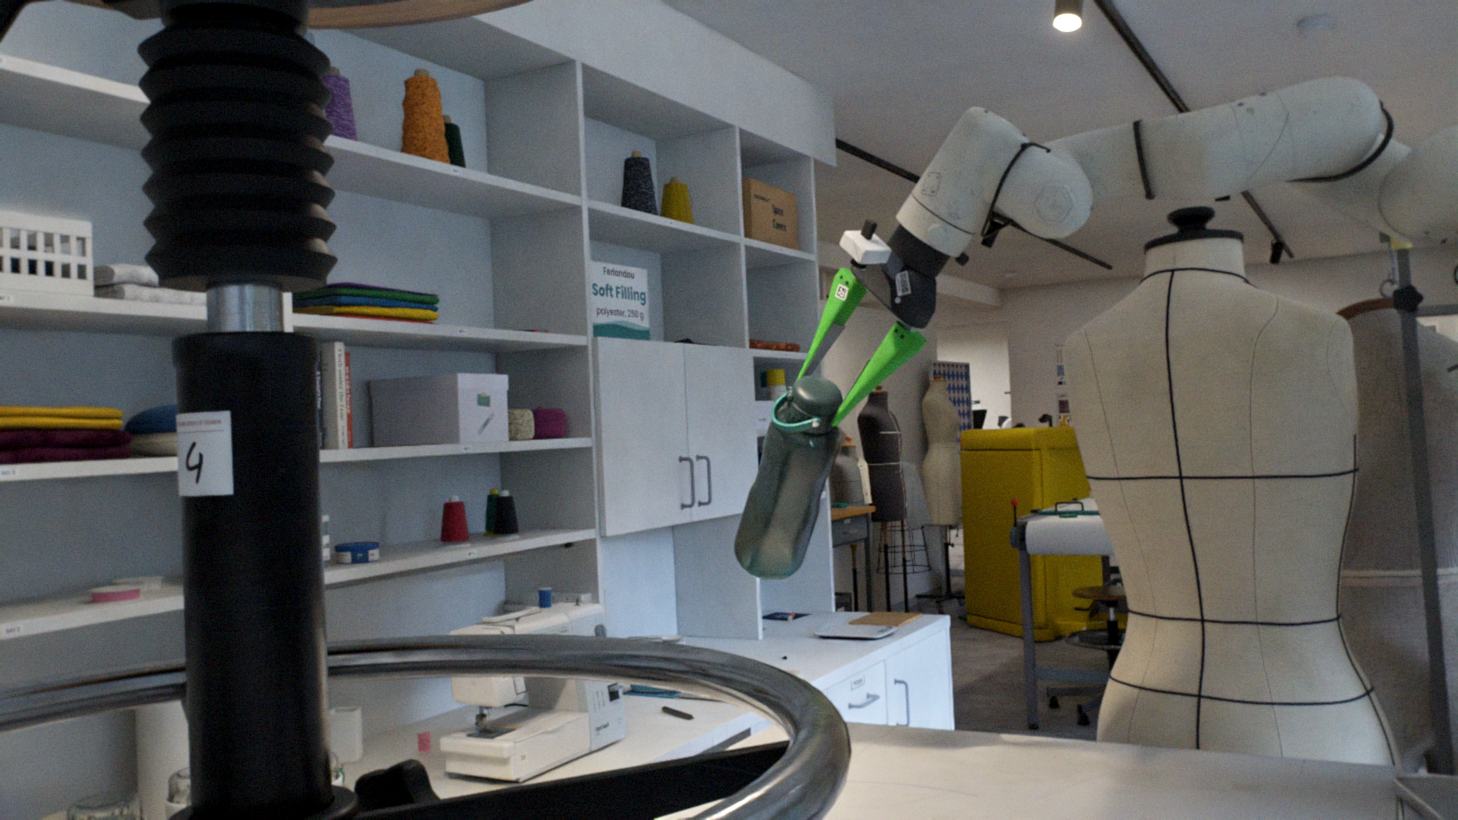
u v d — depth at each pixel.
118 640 2.162
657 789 0.458
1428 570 1.675
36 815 2.018
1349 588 1.787
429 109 2.589
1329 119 1.084
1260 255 9.691
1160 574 1.482
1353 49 4.134
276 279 0.454
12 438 1.762
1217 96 4.676
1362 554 1.765
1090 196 1.133
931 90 4.405
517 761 2.226
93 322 1.987
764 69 3.904
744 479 3.599
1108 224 7.734
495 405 2.694
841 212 6.850
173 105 0.433
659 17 3.349
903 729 1.497
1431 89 4.719
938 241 1.163
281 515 0.444
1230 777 1.243
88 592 2.058
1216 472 1.412
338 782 1.886
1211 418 1.410
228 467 0.437
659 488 3.186
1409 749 1.716
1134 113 4.883
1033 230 1.154
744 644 3.604
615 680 0.627
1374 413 1.722
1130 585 1.534
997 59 4.061
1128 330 1.487
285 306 2.165
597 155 3.559
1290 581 1.399
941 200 1.165
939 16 3.602
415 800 0.507
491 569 3.052
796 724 0.450
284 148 0.444
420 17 0.622
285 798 0.440
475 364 3.039
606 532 2.965
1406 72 4.457
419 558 2.429
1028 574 5.344
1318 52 4.151
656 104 3.428
